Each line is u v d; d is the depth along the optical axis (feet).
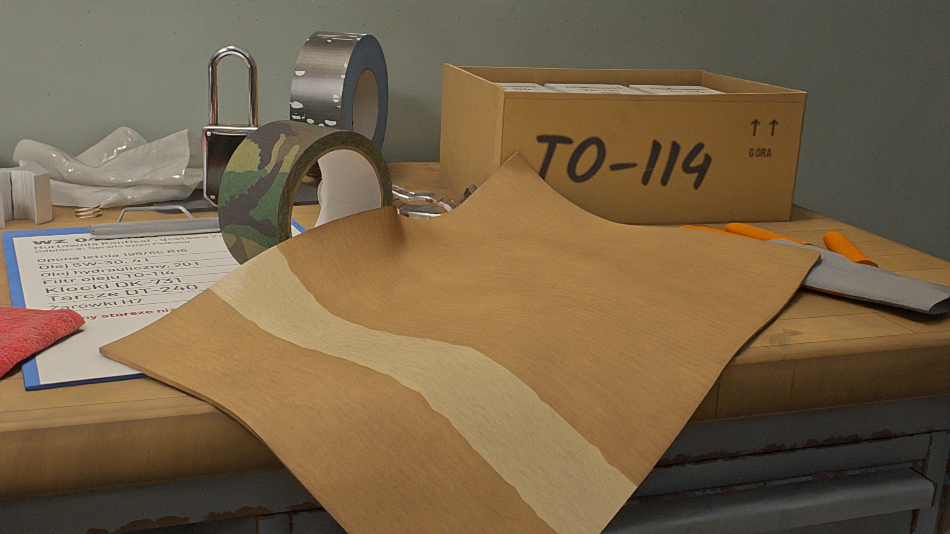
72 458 1.661
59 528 1.840
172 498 1.893
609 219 3.030
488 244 2.583
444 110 3.435
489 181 2.874
